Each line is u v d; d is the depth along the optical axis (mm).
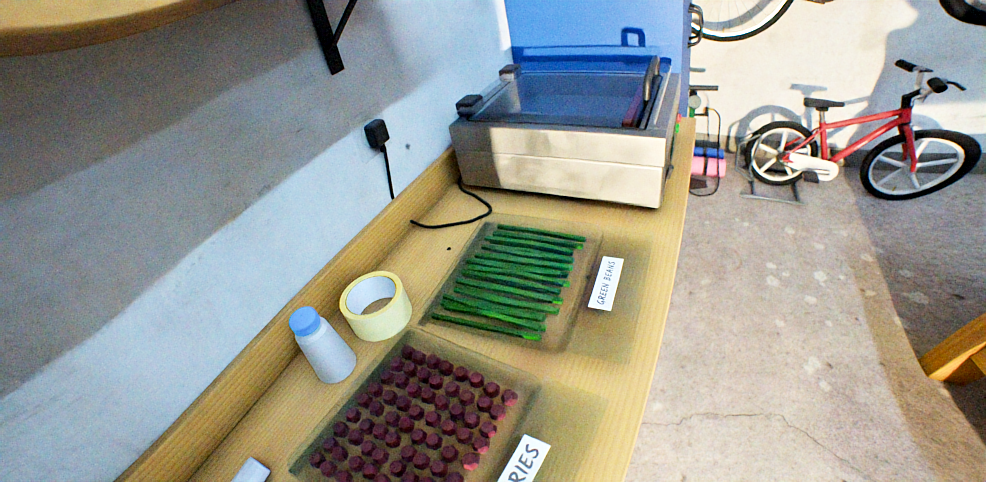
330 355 496
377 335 558
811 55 1831
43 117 290
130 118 346
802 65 1882
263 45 467
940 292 1313
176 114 388
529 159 725
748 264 1663
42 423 315
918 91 1470
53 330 312
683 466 1080
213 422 445
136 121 351
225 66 428
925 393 1060
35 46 223
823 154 1811
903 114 1532
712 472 1041
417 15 719
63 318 317
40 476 322
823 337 1287
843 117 1919
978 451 948
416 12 715
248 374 491
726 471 1031
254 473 393
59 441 326
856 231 1653
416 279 659
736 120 2258
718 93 2218
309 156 568
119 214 350
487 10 934
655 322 505
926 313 1258
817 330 1316
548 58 1035
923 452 953
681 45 858
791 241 1707
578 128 655
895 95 1744
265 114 491
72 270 319
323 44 541
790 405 1131
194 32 386
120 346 361
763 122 2178
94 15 182
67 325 320
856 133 1929
